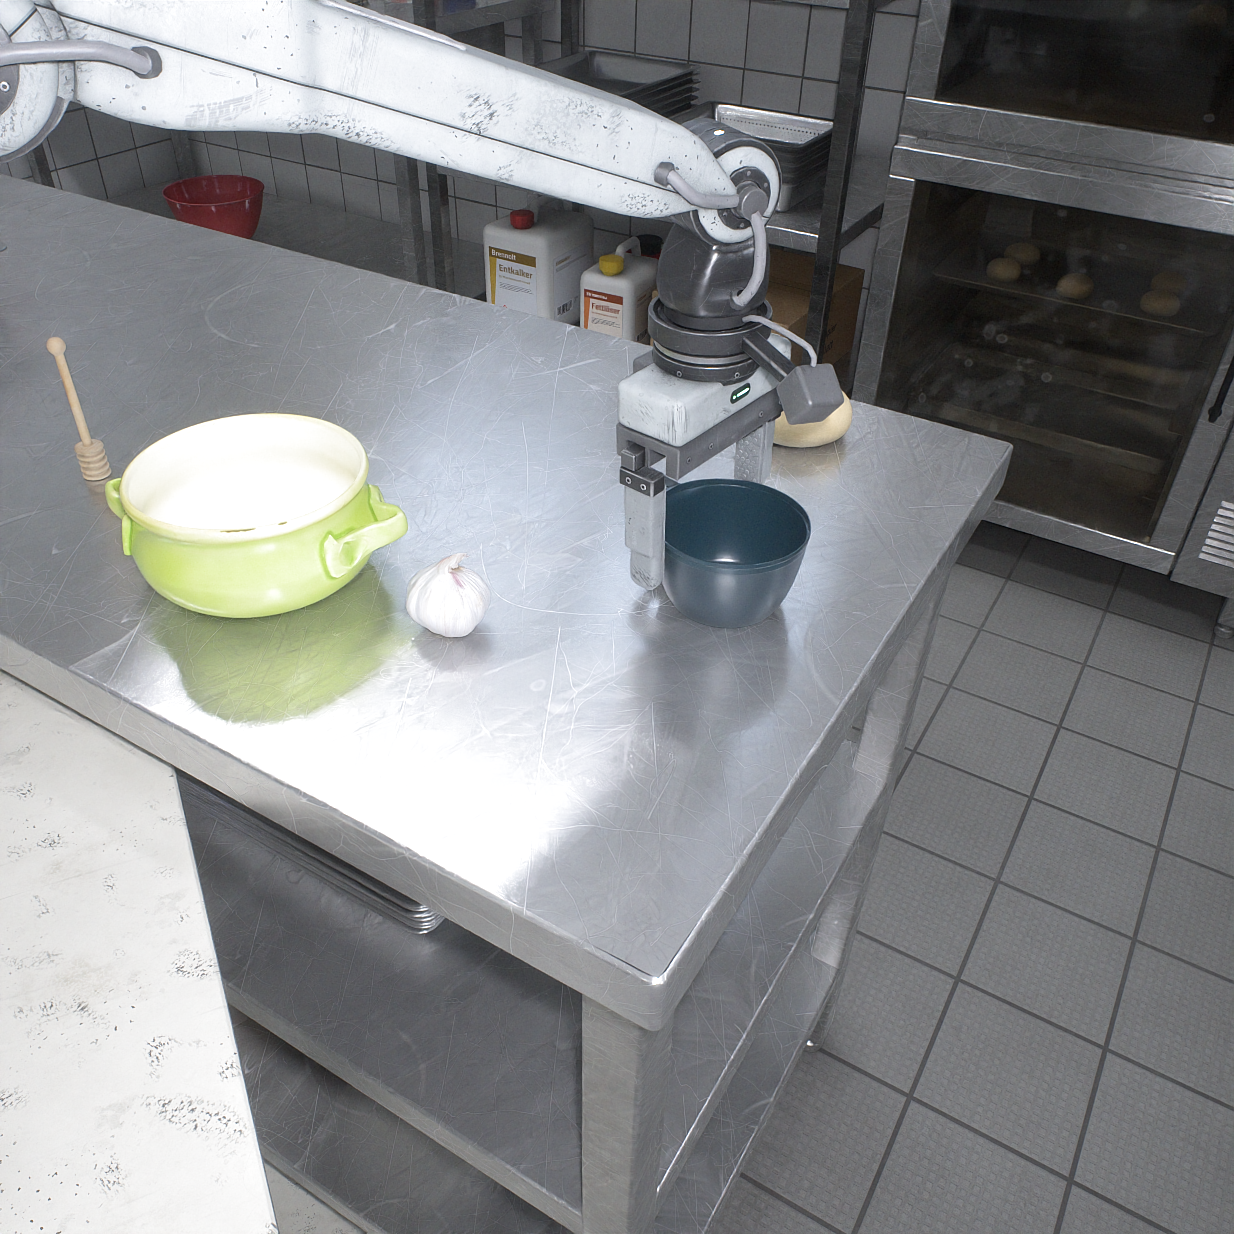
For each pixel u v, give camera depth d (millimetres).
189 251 1198
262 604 649
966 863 1654
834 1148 1304
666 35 2629
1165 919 1579
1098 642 2090
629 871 531
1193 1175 1286
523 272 2568
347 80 424
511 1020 860
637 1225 722
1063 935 1554
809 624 689
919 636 960
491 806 562
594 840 546
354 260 3081
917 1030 1431
